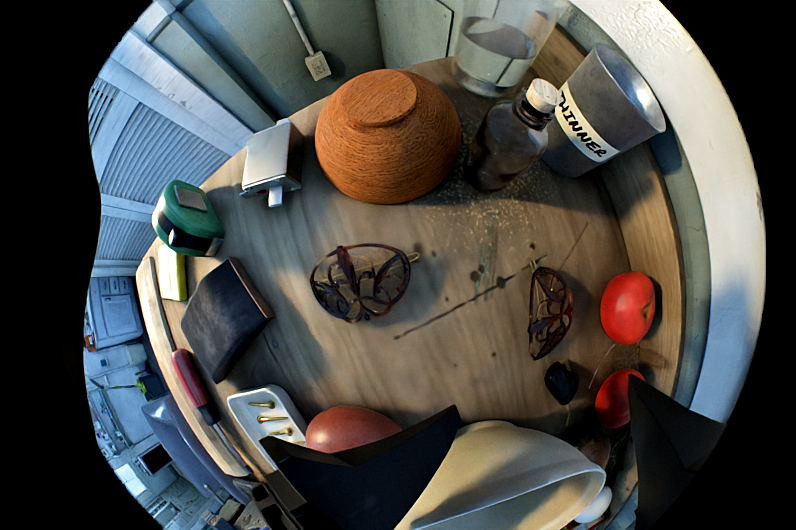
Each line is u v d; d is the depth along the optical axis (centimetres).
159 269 17.1
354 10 40.9
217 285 14.3
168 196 10.9
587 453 11.8
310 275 16.9
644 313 11.1
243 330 14.1
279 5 26.8
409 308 16.7
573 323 16.3
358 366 16.7
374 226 16.9
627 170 12.6
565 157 14.1
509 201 16.7
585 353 16.2
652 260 12.7
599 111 8.3
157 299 16.8
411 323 16.7
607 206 16.4
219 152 67.0
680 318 9.2
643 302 10.7
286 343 16.9
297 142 15.6
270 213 17.1
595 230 16.4
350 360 16.7
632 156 11.3
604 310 14.0
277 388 15.8
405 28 37.6
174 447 41.1
